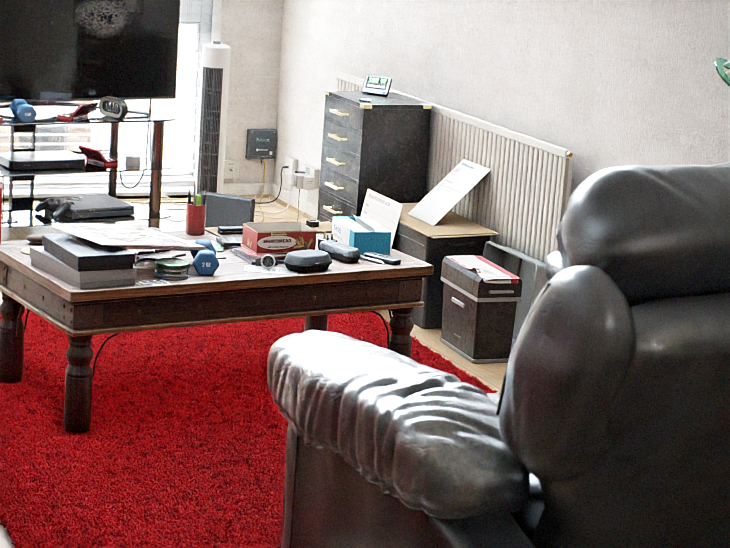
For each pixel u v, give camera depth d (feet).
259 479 16.046
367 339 20.800
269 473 16.244
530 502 12.021
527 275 21.344
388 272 18.411
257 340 20.503
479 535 11.280
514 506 11.325
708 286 10.890
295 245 18.441
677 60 19.079
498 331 20.505
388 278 18.477
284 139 28.529
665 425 10.750
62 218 25.087
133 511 15.157
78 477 15.778
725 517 11.690
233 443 17.003
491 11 22.550
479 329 20.412
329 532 12.571
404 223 22.003
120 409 17.671
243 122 28.557
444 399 11.591
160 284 17.100
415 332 21.649
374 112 22.970
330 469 12.509
